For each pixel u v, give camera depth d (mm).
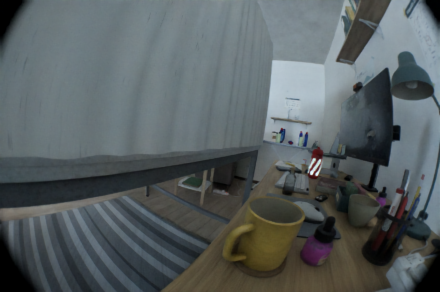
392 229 93
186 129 296
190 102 292
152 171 252
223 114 422
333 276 109
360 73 822
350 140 549
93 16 82
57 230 453
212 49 314
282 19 1436
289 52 2220
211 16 284
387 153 247
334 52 1493
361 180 727
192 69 279
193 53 272
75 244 469
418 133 229
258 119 801
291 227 135
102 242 639
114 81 149
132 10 130
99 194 156
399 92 172
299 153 2238
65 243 412
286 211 198
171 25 197
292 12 1245
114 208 1104
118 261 552
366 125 399
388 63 406
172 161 285
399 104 368
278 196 441
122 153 172
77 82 97
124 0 107
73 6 54
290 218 188
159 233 989
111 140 159
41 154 71
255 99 670
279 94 2635
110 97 150
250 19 509
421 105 199
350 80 1065
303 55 2172
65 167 105
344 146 618
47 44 51
